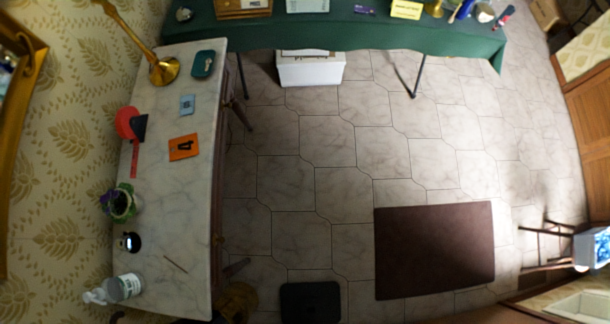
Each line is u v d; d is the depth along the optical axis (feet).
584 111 4.524
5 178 0.934
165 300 1.950
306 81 5.114
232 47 3.216
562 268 4.160
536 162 4.808
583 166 4.654
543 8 5.453
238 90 5.288
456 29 2.795
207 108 2.375
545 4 5.310
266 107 5.178
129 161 2.264
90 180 1.866
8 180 0.948
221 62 2.502
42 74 1.255
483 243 4.417
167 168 2.240
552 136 4.961
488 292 4.182
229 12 2.757
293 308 4.172
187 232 2.101
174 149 2.273
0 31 0.771
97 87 1.914
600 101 3.937
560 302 3.096
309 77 4.966
